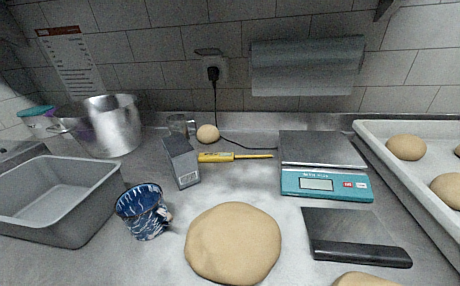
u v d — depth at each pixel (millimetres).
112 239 370
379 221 364
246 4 540
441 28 493
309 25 540
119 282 303
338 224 362
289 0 518
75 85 800
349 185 412
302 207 407
